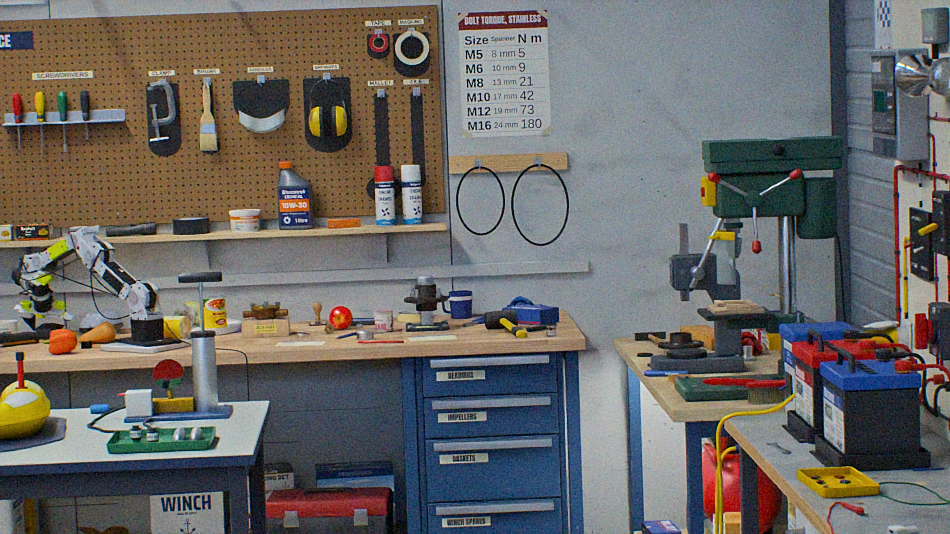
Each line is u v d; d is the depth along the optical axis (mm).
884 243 7312
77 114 7697
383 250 7805
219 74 7706
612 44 7772
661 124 7803
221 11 7710
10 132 7696
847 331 5516
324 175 7751
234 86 7712
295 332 7489
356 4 7725
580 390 7876
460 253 7817
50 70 7683
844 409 4955
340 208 7763
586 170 7807
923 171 5373
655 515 7927
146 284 7200
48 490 5242
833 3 7787
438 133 7753
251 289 7800
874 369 5044
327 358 7066
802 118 7820
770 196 6397
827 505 4607
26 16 7686
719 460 5716
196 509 7590
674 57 7784
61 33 7673
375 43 7717
